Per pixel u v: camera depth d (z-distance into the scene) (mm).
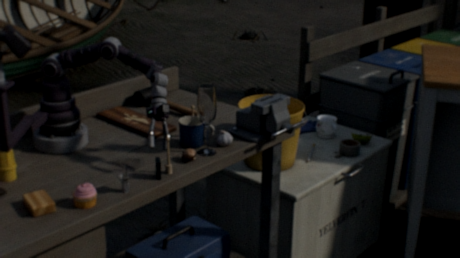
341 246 2856
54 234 1555
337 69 3332
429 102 2605
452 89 2553
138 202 1748
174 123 2234
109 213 1676
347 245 2900
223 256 2424
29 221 1597
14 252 1478
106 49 1884
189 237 2381
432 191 3058
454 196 3038
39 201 1637
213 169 1955
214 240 2366
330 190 2647
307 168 2667
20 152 1992
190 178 1886
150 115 1851
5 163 1779
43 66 1932
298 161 2730
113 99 2347
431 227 3279
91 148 2025
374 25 3642
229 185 2676
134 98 2385
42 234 1541
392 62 3475
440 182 3032
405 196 3523
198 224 2470
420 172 2719
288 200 2475
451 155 2972
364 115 3149
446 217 3375
